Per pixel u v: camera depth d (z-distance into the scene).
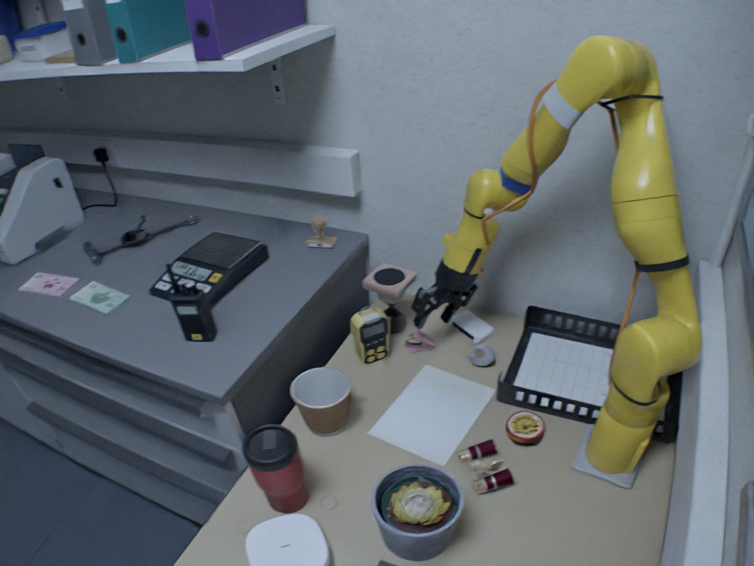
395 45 0.961
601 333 1.192
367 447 0.994
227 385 0.920
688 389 0.794
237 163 1.245
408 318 1.276
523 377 1.101
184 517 1.664
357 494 0.914
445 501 0.803
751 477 0.530
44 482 1.770
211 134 1.279
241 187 1.354
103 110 1.371
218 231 1.237
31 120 1.525
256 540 0.809
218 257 1.152
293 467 0.807
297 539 0.807
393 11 0.917
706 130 0.824
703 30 0.723
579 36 0.818
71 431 1.409
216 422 1.005
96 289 1.158
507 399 1.042
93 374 1.127
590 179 0.978
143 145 1.330
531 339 1.188
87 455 1.604
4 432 1.958
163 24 0.869
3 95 1.504
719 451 0.633
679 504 0.632
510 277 1.200
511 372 1.116
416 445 0.989
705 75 0.767
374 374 1.140
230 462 1.106
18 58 1.139
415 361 1.164
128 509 1.687
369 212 1.245
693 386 0.765
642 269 0.726
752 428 0.577
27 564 1.506
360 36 0.974
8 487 1.747
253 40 0.848
